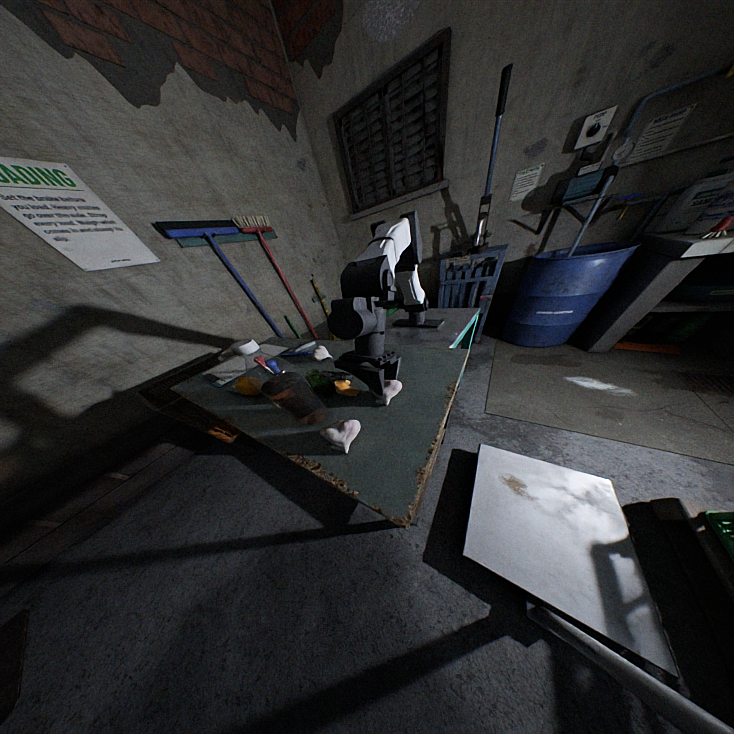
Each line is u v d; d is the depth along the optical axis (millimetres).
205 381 656
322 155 1500
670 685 409
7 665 631
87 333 851
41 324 757
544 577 510
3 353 710
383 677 482
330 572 664
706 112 823
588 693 419
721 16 697
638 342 1310
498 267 1242
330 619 577
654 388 996
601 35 798
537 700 423
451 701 441
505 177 1192
